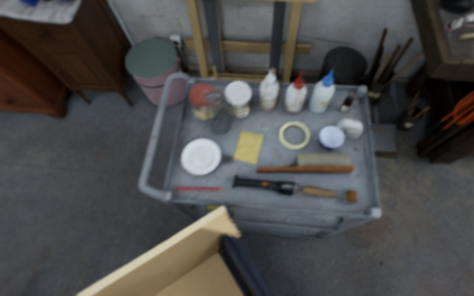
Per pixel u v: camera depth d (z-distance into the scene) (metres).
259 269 1.449
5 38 1.438
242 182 0.801
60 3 1.237
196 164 0.857
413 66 1.794
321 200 0.807
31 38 1.339
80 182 1.672
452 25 0.951
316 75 1.944
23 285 1.445
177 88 1.789
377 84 1.663
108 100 1.919
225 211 0.737
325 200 0.806
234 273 1.318
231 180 0.838
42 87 1.651
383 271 1.430
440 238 1.490
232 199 0.813
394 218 1.542
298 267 1.449
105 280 0.620
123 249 1.505
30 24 1.257
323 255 1.471
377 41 1.631
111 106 1.898
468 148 1.352
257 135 0.893
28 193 1.649
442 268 1.428
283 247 1.492
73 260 1.484
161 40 1.695
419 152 1.675
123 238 1.530
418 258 1.451
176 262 0.901
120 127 1.827
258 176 0.841
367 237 1.504
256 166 0.855
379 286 1.400
